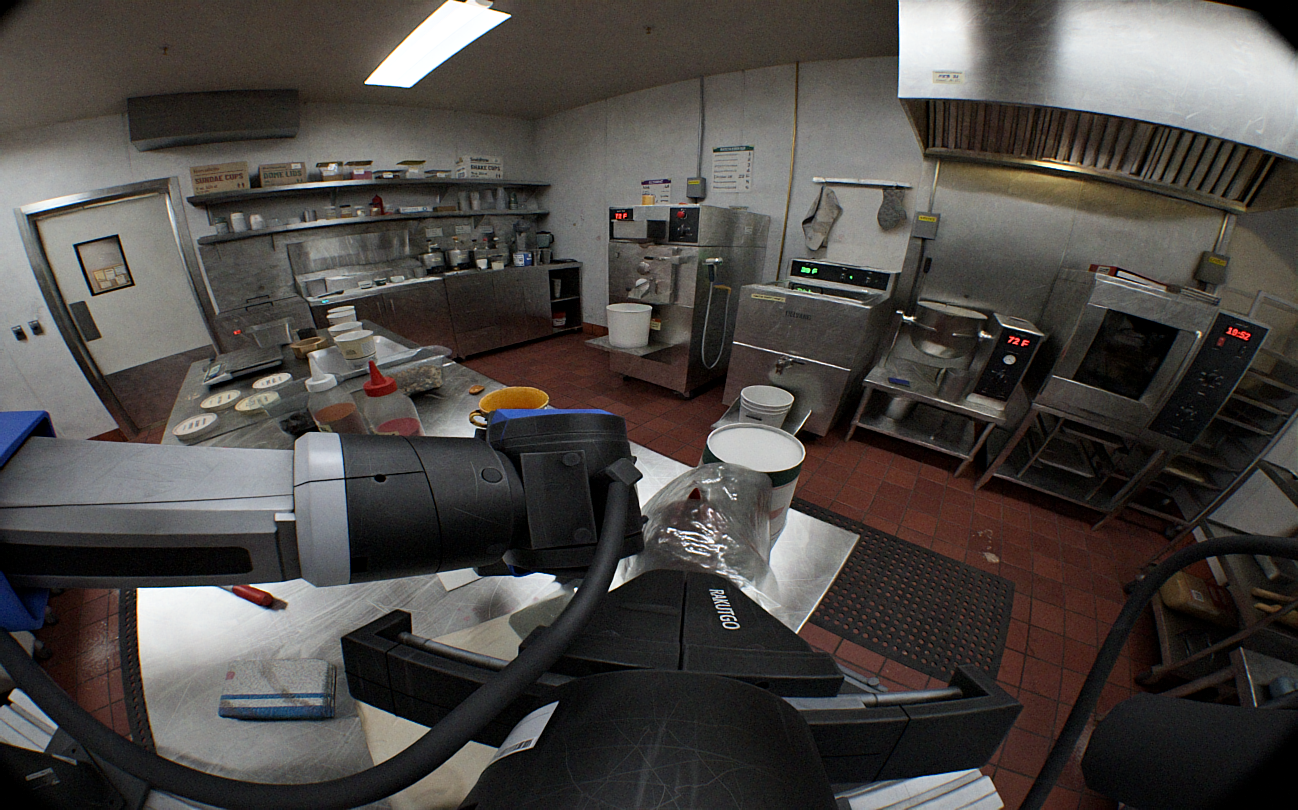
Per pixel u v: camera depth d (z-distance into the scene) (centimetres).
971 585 104.9
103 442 5.7
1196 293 70.4
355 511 8.0
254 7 56.6
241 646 21.6
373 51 122.6
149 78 70.8
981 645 80.4
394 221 268.1
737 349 200.5
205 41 64.7
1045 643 74.1
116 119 86.9
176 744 10.4
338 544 7.5
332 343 110.8
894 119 146.7
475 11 96.0
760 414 178.1
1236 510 64.7
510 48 145.6
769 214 224.9
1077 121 81.1
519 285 315.1
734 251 209.6
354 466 8.7
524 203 346.8
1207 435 98.2
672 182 254.9
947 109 115.2
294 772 12.3
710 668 6.5
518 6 101.6
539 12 108.8
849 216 194.4
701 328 218.4
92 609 62.1
